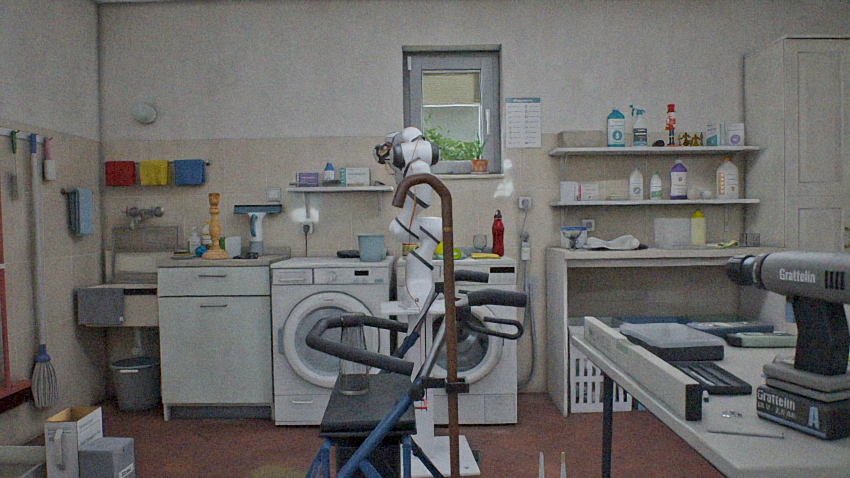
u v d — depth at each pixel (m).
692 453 2.753
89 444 2.400
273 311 3.176
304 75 3.735
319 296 3.134
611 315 3.779
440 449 2.838
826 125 3.288
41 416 3.116
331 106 3.741
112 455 2.335
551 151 3.656
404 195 1.250
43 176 3.174
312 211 3.762
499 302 1.332
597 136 3.547
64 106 3.369
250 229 3.528
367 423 1.387
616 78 3.730
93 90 3.674
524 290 3.741
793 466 0.674
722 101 3.733
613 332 1.224
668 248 3.401
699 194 3.548
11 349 2.897
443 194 1.271
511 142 3.741
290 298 3.173
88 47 3.617
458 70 3.878
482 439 2.994
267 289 3.278
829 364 0.755
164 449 2.897
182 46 3.730
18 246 2.965
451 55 3.876
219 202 3.762
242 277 3.276
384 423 1.332
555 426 3.163
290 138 3.748
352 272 3.160
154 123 3.747
